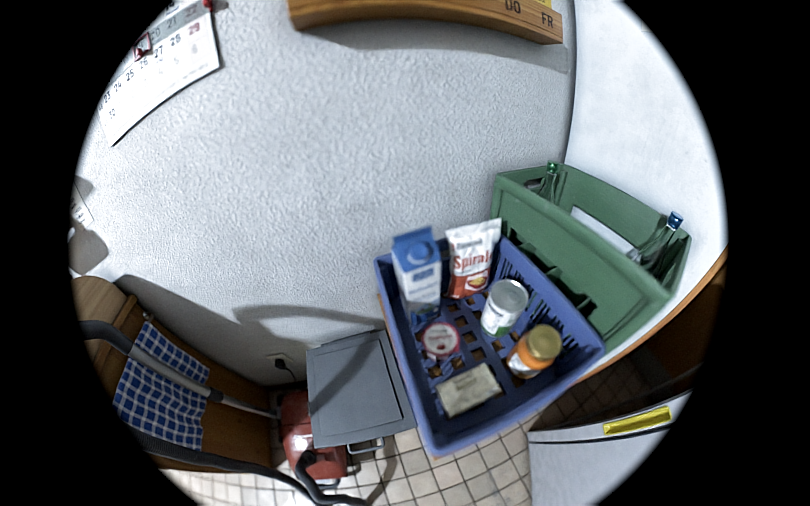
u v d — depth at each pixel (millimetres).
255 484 378
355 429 368
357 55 226
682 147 127
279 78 212
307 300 490
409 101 293
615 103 237
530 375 263
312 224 375
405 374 226
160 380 249
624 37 126
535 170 421
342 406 418
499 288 346
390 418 387
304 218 362
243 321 467
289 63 203
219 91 185
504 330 344
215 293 385
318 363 522
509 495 331
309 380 482
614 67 191
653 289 123
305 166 308
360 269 480
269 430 614
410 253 302
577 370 177
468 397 258
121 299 233
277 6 139
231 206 297
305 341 600
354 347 561
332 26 187
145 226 229
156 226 243
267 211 329
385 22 201
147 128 151
